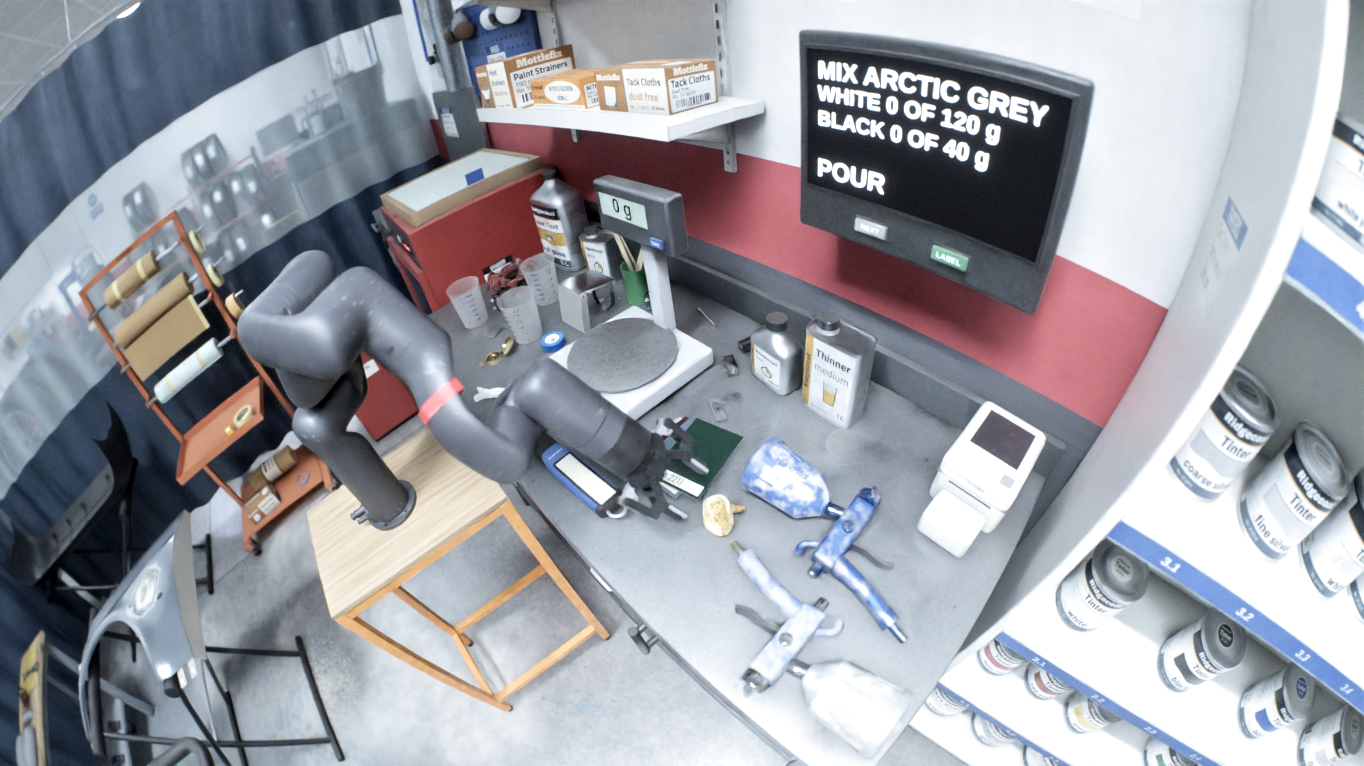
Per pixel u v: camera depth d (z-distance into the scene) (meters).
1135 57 0.327
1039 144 0.397
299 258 0.482
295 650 1.342
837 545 0.650
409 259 1.352
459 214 1.270
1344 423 0.233
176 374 1.256
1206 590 0.301
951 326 0.767
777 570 0.677
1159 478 0.389
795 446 0.844
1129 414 0.474
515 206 1.393
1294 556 0.252
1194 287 0.350
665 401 0.953
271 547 1.711
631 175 1.194
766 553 0.699
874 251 0.807
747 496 0.778
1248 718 0.302
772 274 1.031
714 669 0.576
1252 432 0.275
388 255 2.187
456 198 1.270
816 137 0.608
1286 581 0.239
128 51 0.644
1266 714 0.266
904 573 0.646
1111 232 0.476
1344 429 0.234
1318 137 0.100
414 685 1.308
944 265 0.581
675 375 0.935
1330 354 0.239
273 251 1.682
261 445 1.983
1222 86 0.256
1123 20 0.311
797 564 0.681
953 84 0.430
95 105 0.617
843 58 0.506
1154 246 0.434
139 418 1.304
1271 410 0.277
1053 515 0.672
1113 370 0.563
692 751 1.171
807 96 0.578
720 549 0.712
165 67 0.844
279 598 1.512
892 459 0.801
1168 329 0.419
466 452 0.521
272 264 1.715
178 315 1.201
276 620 1.430
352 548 0.786
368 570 0.751
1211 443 0.325
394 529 0.821
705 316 1.145
